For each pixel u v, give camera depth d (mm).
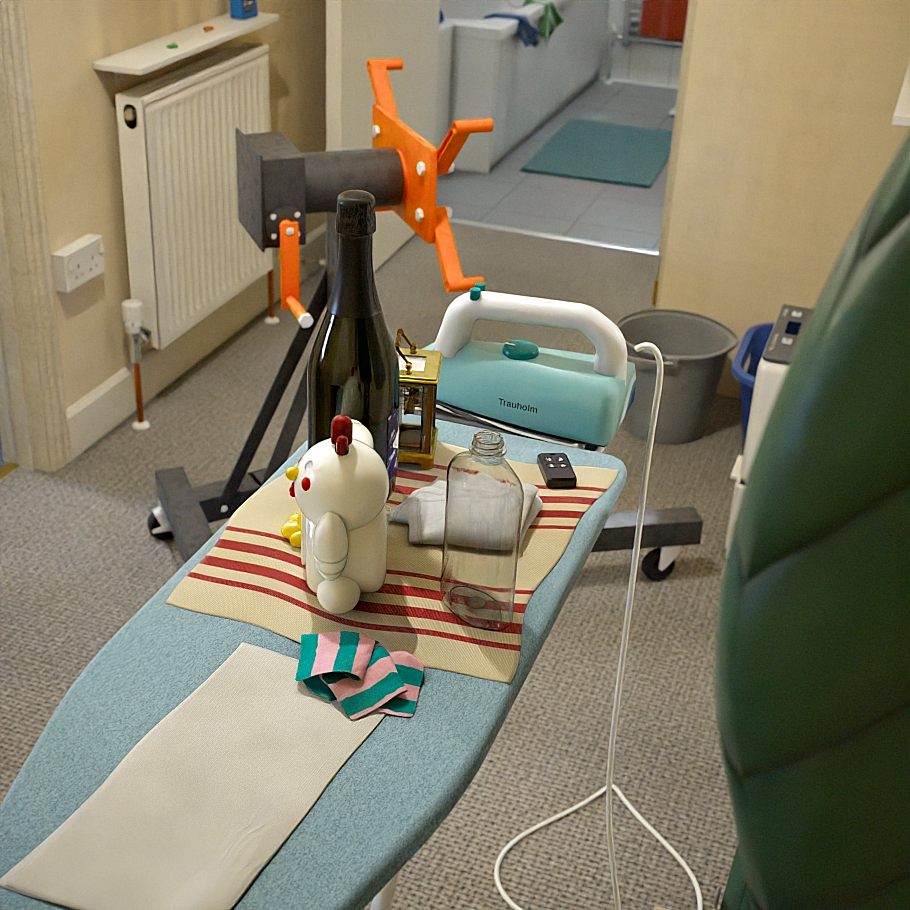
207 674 1117
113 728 1054
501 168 5249
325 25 3987
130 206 3090
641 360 3192
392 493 1382
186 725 1057
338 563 1137
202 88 3186
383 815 984
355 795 1001
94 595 2677
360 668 1098
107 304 3175
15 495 2993
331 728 1062
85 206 3010
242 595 1215
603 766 2306
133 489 3037
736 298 3456
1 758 2262
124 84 3059
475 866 2096
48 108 2813
